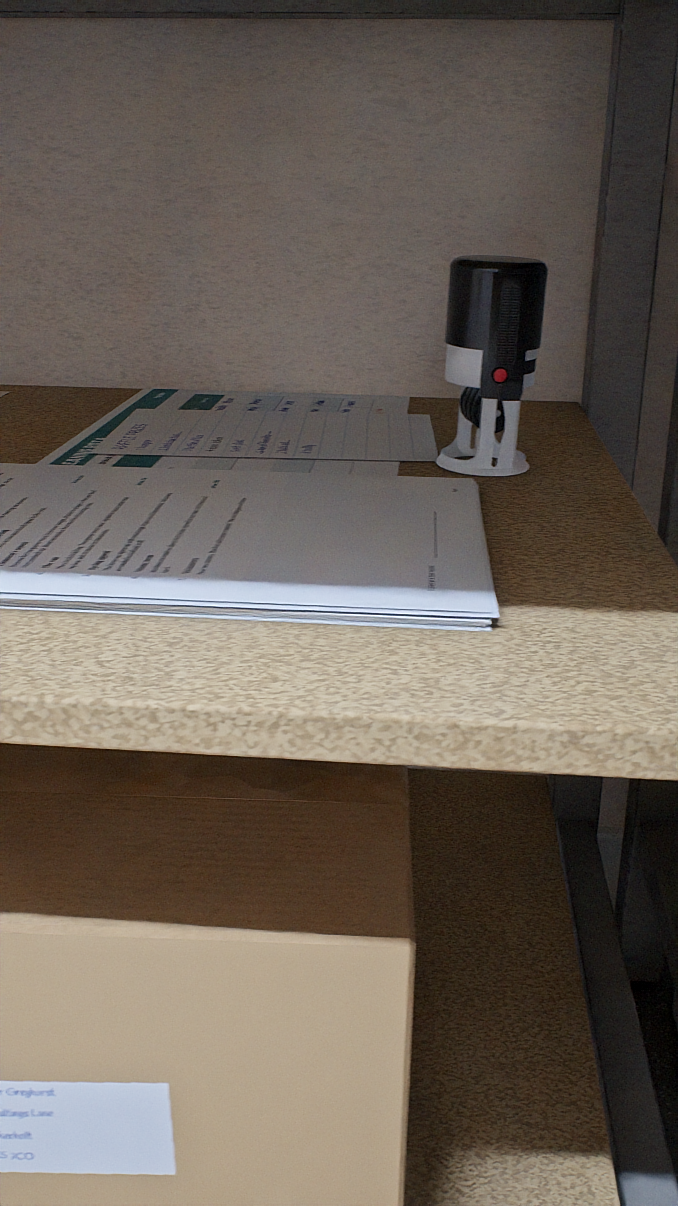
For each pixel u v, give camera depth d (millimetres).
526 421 833
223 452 722
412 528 552
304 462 703
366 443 753
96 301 961
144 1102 497
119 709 382
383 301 940
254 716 378
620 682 401
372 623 449
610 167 818
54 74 906
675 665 416
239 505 585
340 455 719
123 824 546
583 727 369
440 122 892
